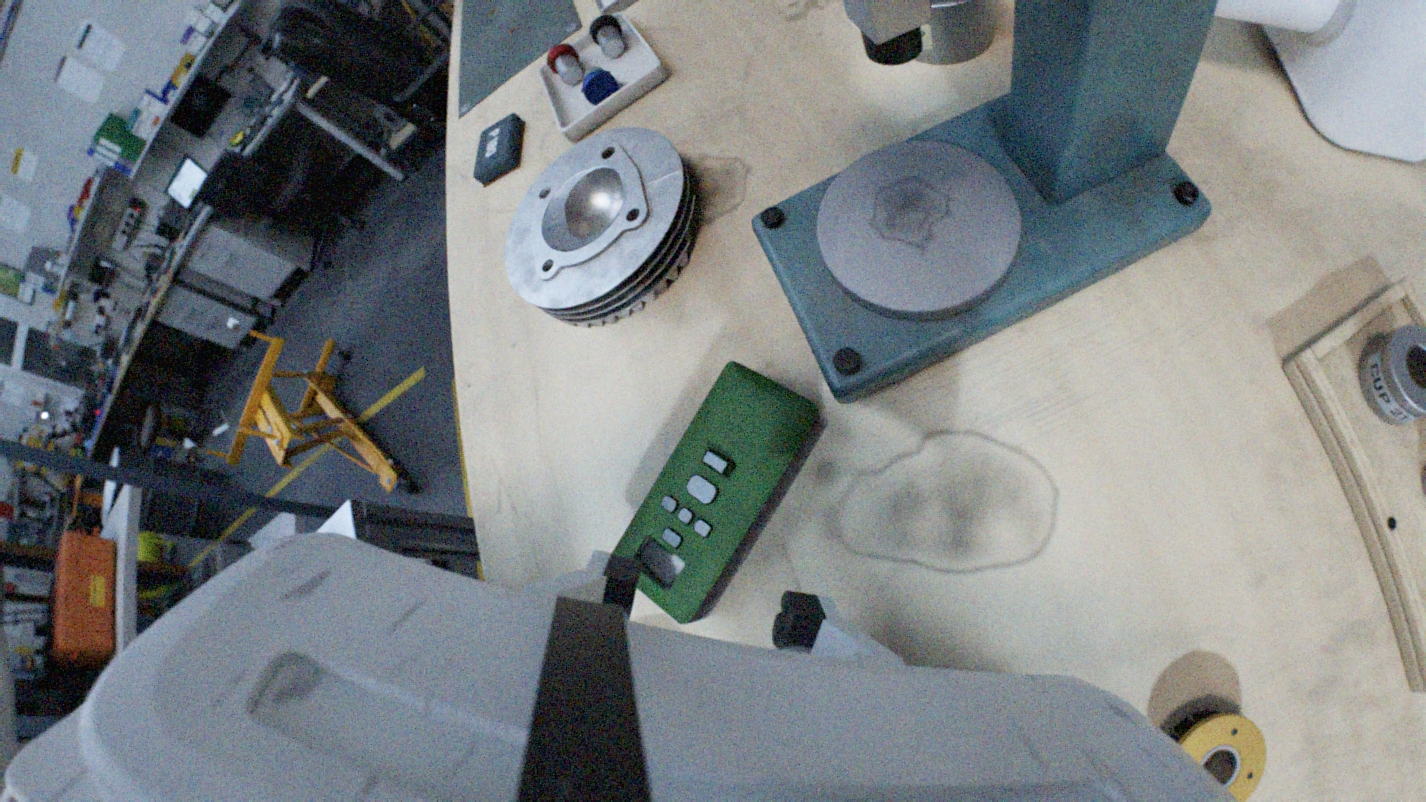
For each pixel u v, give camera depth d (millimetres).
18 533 3622
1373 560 123
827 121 306
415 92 1147
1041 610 193
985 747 76
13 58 1005
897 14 120
